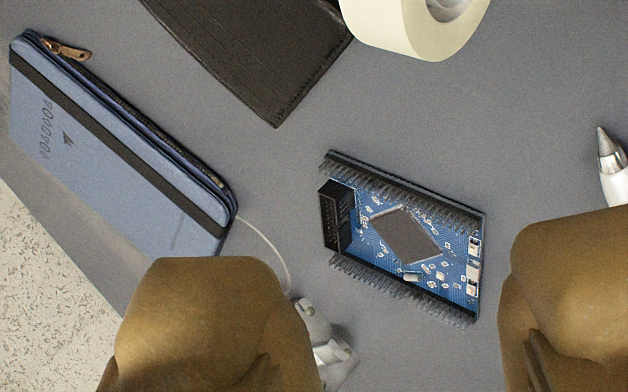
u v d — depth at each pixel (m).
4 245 0.636
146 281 0.099
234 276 0.097
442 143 0.331
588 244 0.088
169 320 0.094
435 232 0.360
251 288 0.097
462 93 0.310
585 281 0.085
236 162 0.422
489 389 0.413
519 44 0.282
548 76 0.283
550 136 0.298
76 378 0.646
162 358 0.093
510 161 0.316
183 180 0.442
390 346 0.442
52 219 0.599
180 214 0.463
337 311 0.451
